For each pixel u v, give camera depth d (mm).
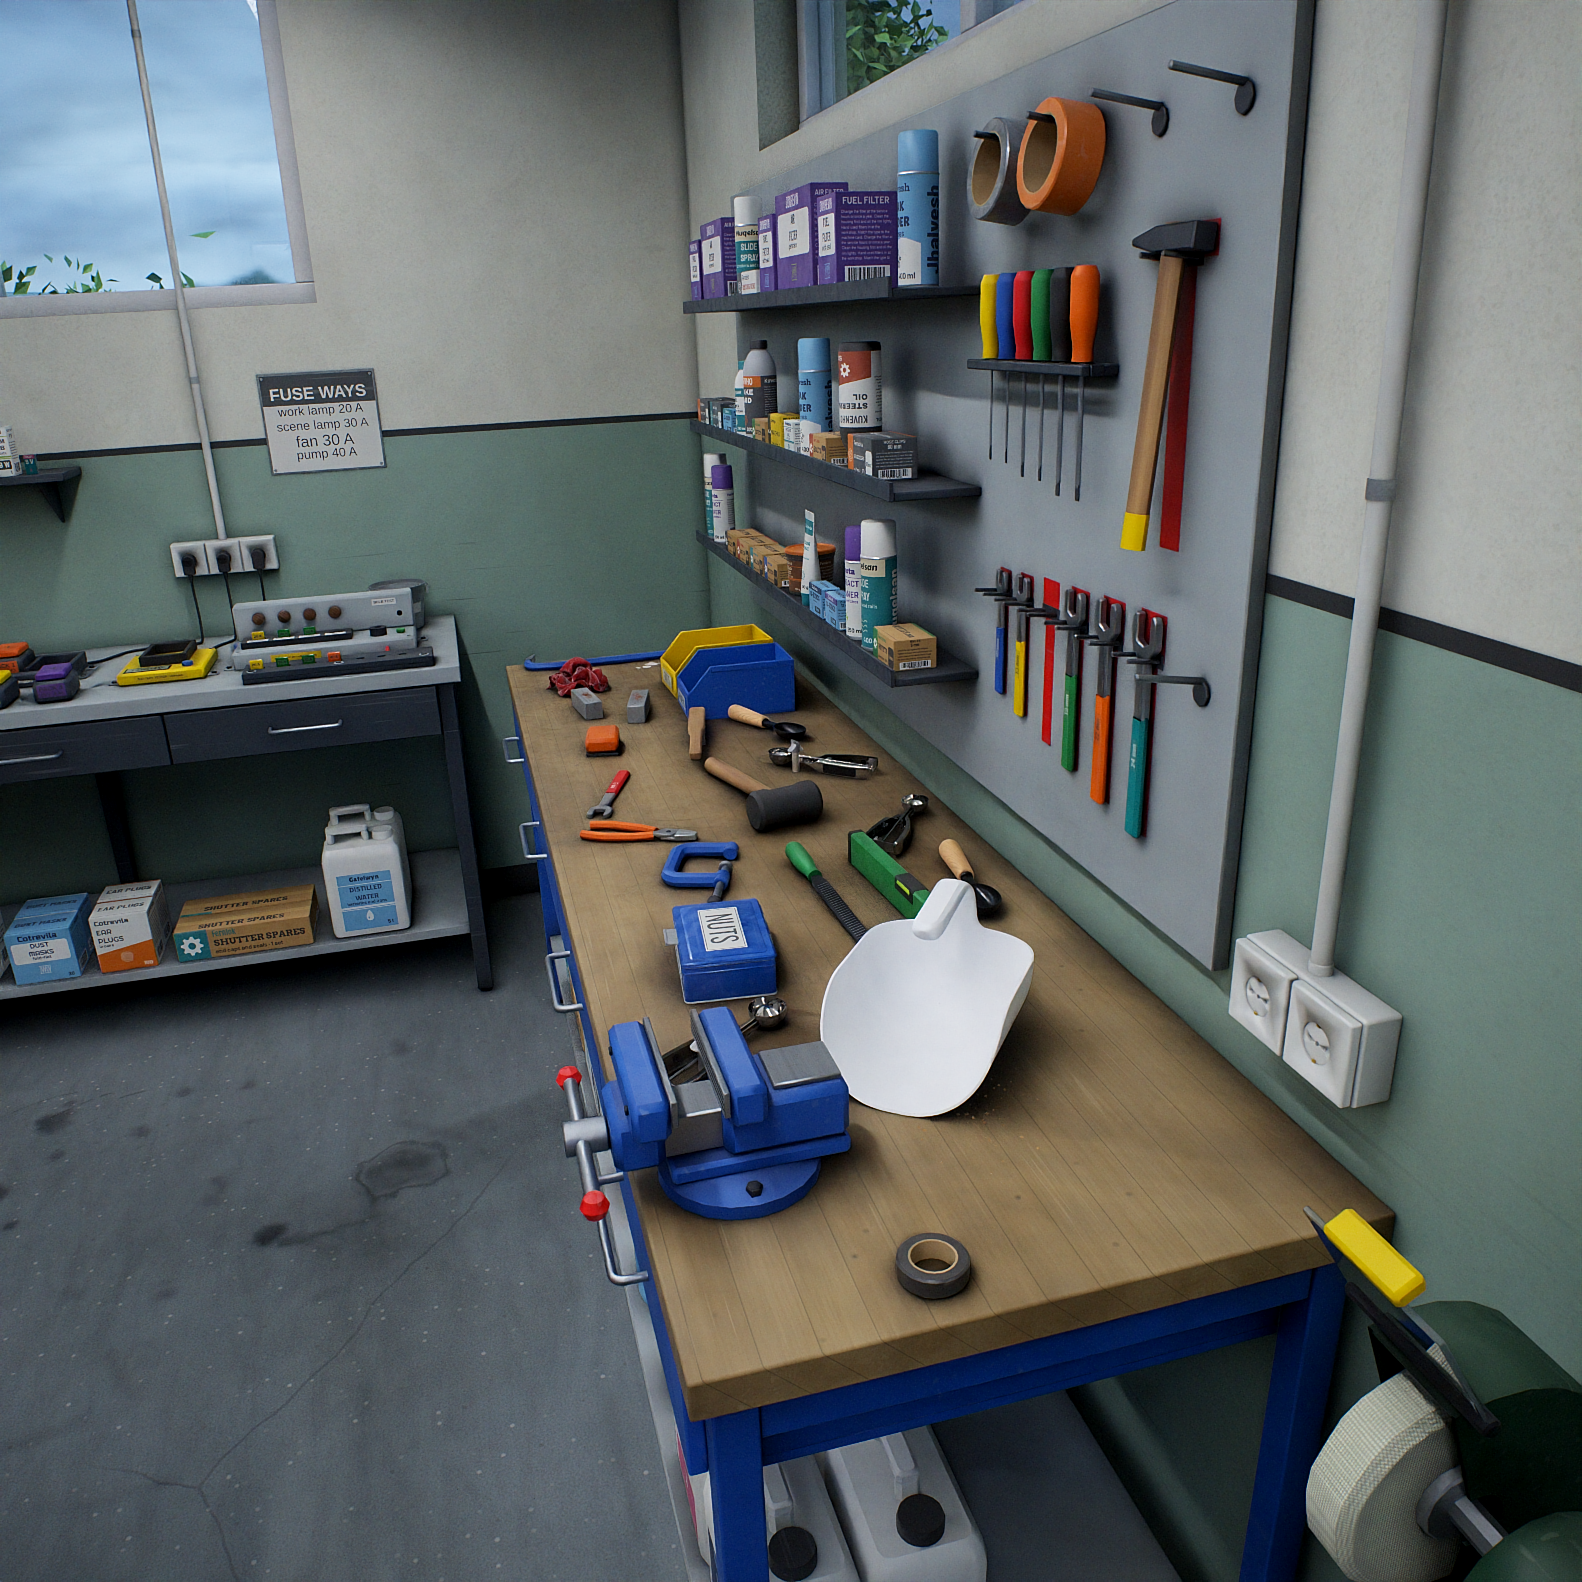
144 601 3369
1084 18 1349
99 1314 2270
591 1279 2328
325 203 3169
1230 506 1178
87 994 3415
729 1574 1059
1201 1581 1528
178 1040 3174
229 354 3227
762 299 2192
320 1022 3238
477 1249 2414
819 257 1915
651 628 3763
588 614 3700
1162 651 1327
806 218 1952
